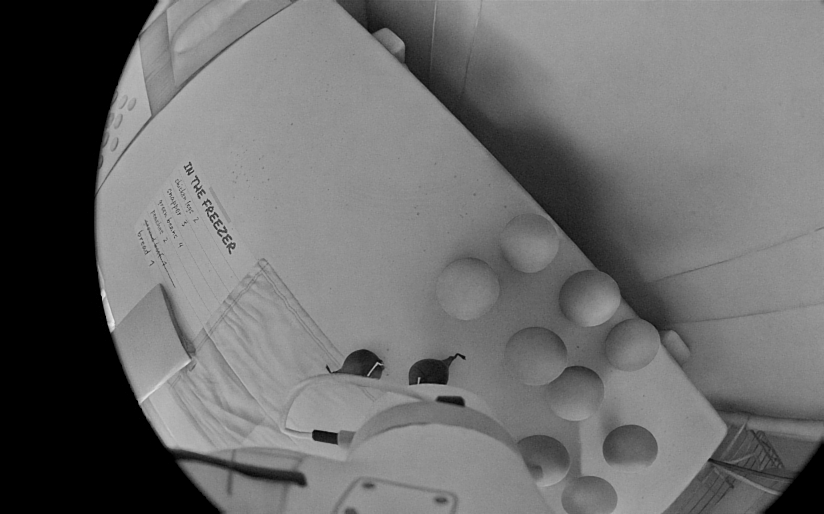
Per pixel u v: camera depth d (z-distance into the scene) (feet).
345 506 0.197
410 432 0.349
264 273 0.843
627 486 0.846
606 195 1.296
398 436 0.343
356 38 1.094
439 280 0.825
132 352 0.599
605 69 0.904
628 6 0.699
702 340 1.353
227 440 0.671
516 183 1.054
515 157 1.634
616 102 0.959
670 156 0.928
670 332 1.091
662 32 0.682
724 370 1.332
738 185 0.781
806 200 0.607
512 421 0.864
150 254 0.757
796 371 0.895
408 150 1.015
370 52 1.086
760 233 0.797
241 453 0.212
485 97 1.476
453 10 1.199
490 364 0.898
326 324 0.848
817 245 0.629
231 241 0.844
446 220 0.981
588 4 0.782
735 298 1.031
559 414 0.778
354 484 0.230
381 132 1.015
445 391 0.567
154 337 0.653
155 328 0.664
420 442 0.327
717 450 1.976
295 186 0.927
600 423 0.897
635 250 1.371
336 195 0.943
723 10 0.517
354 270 0.901
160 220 0.795
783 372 0.968
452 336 0.902
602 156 1.171
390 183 0.980
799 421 0.878
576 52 0.939
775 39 0.459
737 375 1.261
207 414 0.678
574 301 0.845
